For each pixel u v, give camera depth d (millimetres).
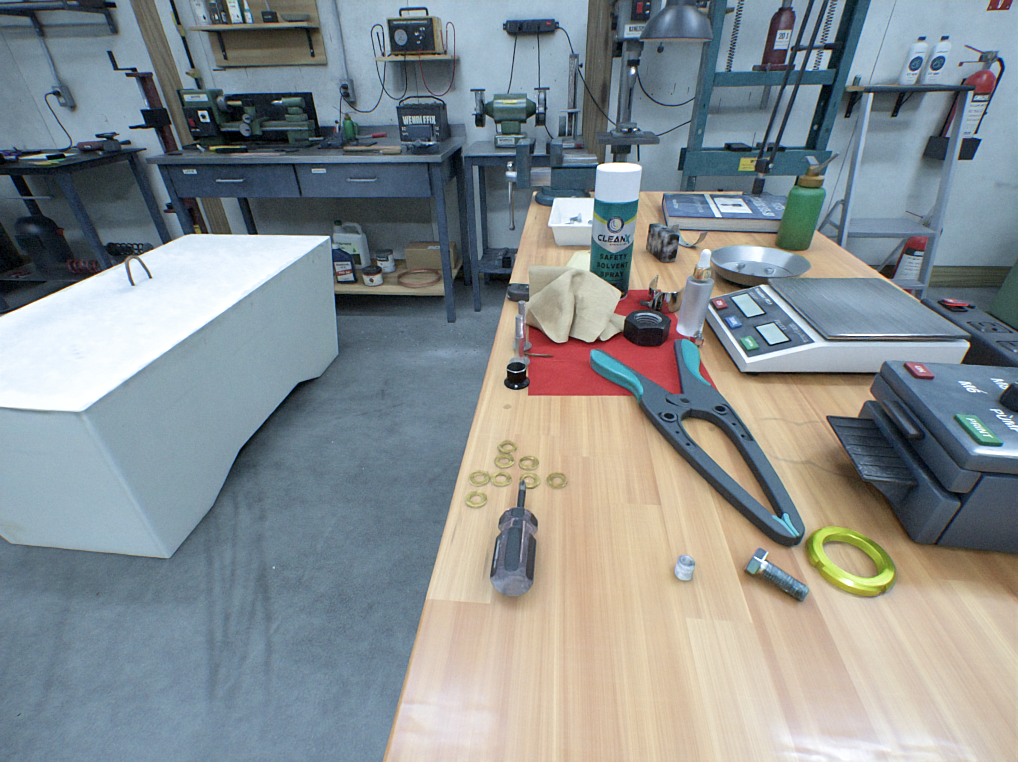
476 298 2905
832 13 2194
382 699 1157
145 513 1371
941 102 2586
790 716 271
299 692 1174
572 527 385
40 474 1300
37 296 3320
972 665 292
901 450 381
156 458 1381
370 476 1788
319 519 1623
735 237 994
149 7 2703
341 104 2873
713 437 472
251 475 1807
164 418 1387
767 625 315
